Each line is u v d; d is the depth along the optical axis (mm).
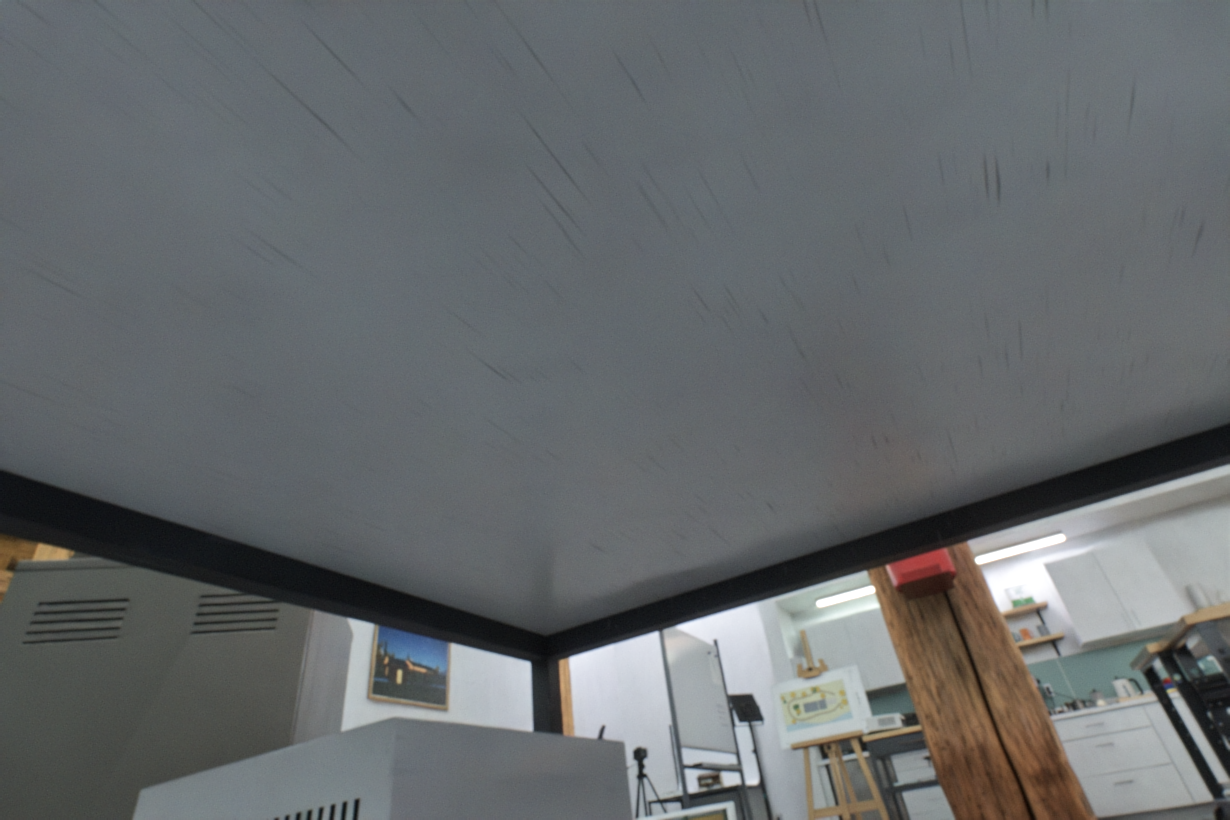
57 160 395
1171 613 5813
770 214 503
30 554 10378
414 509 818
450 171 437
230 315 515
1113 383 789
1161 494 6036
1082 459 963
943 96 439
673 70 400
